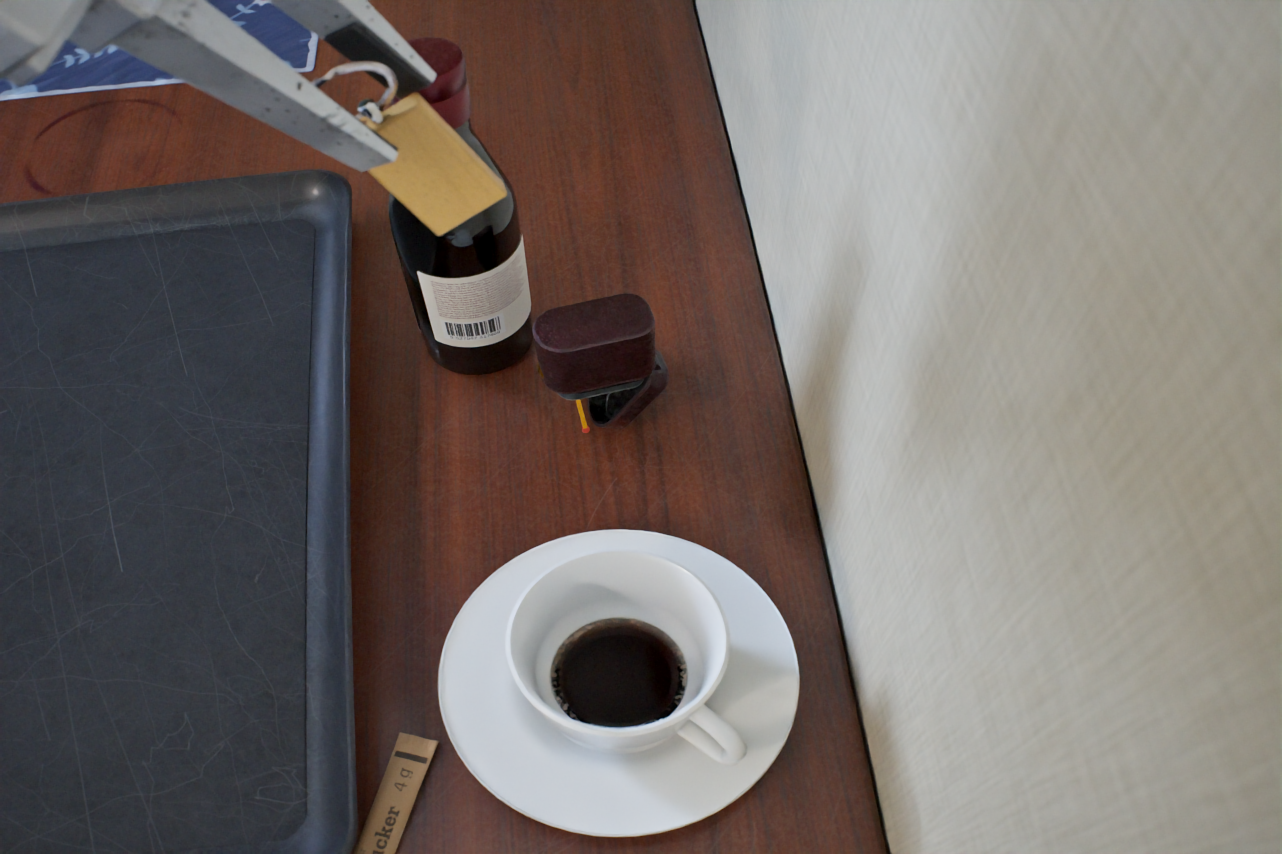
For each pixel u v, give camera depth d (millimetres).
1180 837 204
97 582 487
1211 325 183
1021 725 285
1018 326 267
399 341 572
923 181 326
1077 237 230
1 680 459
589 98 683
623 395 535
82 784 434
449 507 516
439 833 430
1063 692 257
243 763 440
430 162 352
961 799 338
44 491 514
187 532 502
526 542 506
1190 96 181
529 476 526
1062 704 258
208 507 509
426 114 338
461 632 460
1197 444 191
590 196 633
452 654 454
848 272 424
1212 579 189
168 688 458
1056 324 246
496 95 685
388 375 560
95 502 510
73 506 509
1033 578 271
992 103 267
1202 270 184
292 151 656
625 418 524
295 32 723
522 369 562
